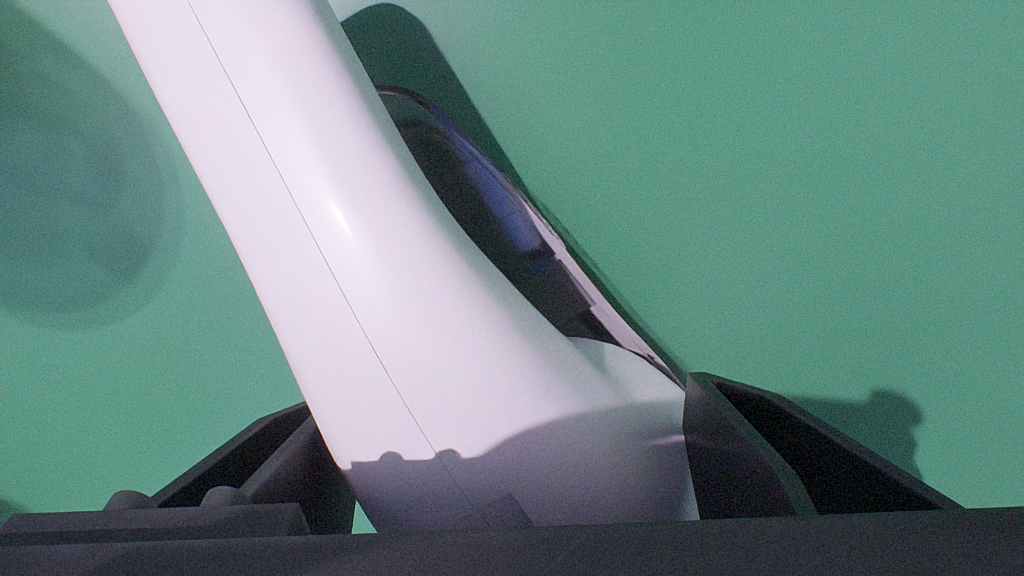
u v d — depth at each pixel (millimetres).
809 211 161
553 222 162
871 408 173
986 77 153
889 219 161
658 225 162
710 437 93
